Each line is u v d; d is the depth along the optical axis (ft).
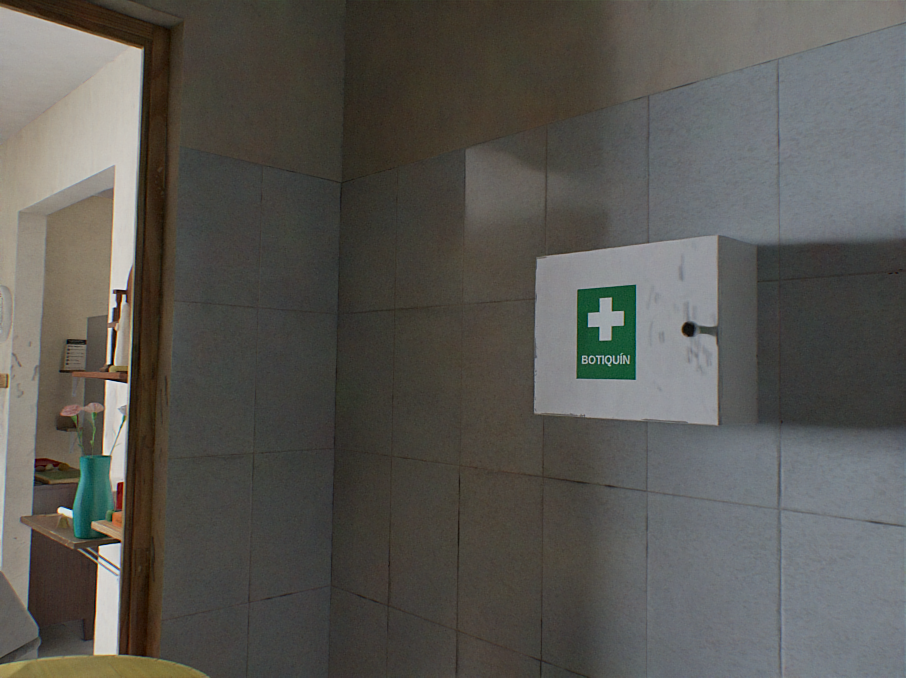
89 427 14.580
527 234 4.439
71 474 13.228
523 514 4.352
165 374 4.906
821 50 3.299
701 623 3.554
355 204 5.652
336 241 5.748
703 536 3.569
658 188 3.836
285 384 5.414
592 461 4.034
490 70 4.724
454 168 4.910
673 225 3.765
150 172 4.997
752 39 3.524
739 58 3.565
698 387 3.241
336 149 5.772
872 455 3.073
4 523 11.710
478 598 4.566
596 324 3.629
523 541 4.341
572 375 3.715
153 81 5.028
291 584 5.401
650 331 3.420
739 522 3.450
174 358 4.868
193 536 4.921
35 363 12.069
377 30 5.570
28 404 11.984
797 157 3.349
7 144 12.636
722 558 3.498
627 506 3.869
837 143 3.232
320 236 5.652
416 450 5.030
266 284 5.334
